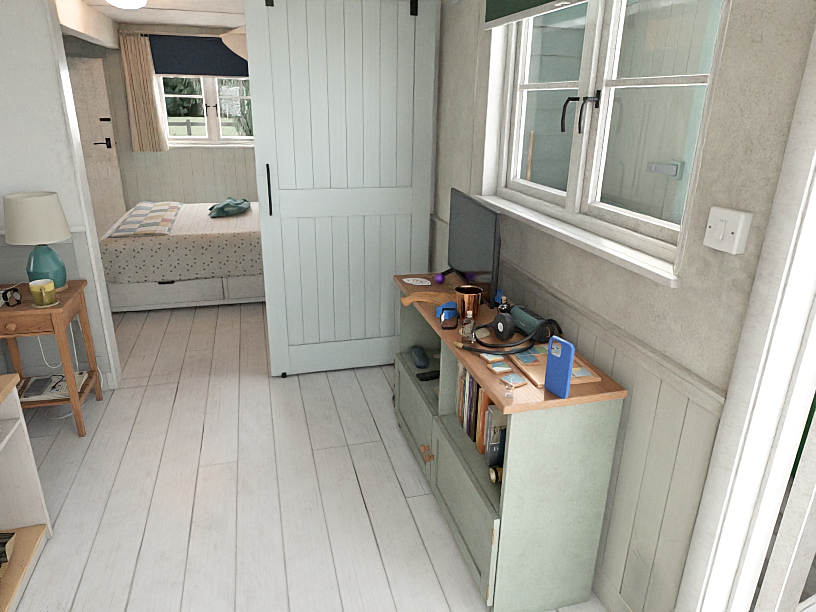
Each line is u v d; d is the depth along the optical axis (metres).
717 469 1.208
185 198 6.025
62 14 3.653
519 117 2.232
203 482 2.207
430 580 1.776
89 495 2.123
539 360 1.599
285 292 2.910
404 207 2.922
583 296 1.701
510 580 1.586
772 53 1.035
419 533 1.971
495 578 1.574
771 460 1.179
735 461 1.169
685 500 1.331
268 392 2.895
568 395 1.417
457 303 1.843
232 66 5.710
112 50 5.401
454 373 1.943
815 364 1.127
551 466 1.482
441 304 2.001
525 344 1.713
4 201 2.271
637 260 1.437
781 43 1.016
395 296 3.088
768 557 1.894
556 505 1.536
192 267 3.888
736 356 1.135
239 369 3.138
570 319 1.767
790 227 1.004
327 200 2.801
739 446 1.157
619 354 1.536
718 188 1.178
